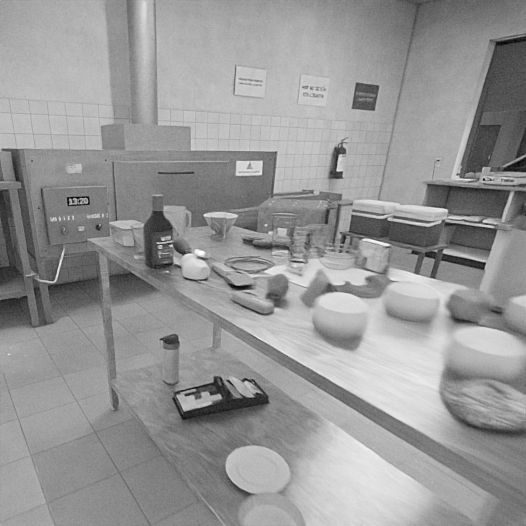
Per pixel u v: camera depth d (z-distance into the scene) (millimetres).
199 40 3762
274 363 2507
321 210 2992
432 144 5284
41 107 3266
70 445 1799
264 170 3570
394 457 1753
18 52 3057
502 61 4613
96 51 3337
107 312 1794
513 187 4079
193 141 4102
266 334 829
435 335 834
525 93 4527
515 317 839
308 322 889
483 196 4825
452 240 5227
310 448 1514
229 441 1544
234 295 996
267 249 1527
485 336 658
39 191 2637
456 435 542
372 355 750
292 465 1431
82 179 2756
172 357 1828
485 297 861
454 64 4880
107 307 1785
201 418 1674
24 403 2087
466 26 4696
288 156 4846
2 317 3126
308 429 1616
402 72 5377
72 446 1793
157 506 1499
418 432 549
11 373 2360
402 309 893
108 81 3471
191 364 2089
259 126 4464
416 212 3732
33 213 2664
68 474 1640
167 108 3838
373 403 608
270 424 1642
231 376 1830
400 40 5141
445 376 683
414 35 5189
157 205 1199
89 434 1869
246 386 1820
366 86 5110
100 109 3513
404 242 3897
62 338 2797
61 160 2639
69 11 3135
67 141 3465
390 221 4116
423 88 5232
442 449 527
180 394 1772
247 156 3417
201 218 3373
